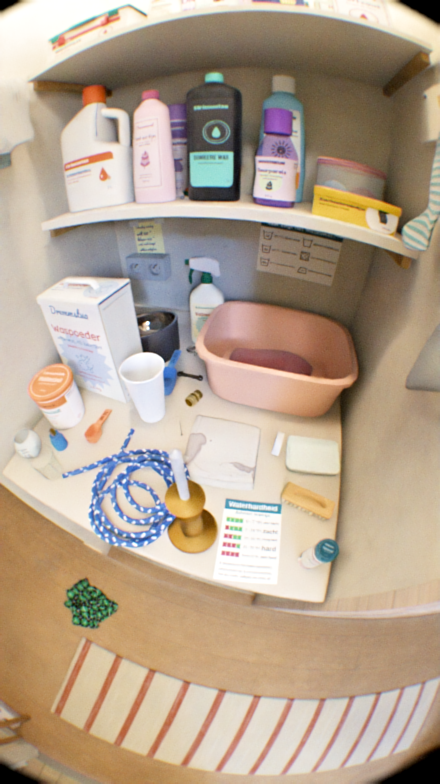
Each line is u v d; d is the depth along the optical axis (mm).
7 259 396
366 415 454
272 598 675
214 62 259
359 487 394
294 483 476
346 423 571
